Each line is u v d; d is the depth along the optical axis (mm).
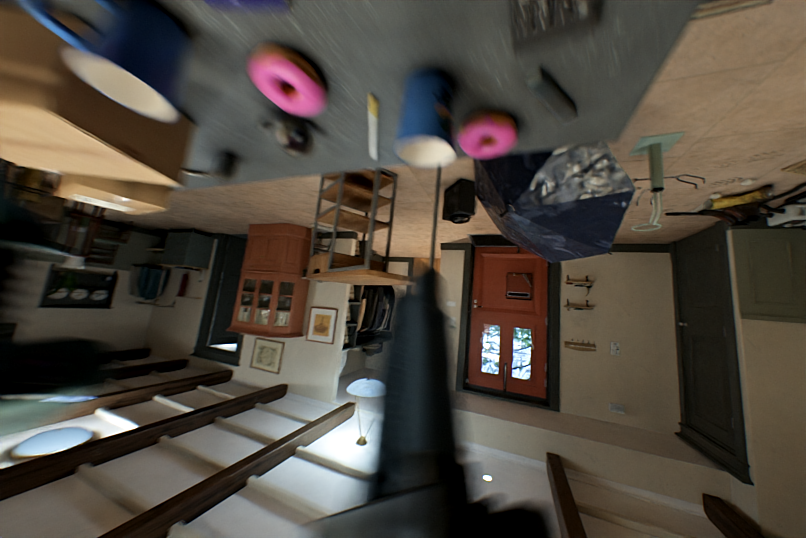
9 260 221
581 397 3601
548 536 65
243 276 4483
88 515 1869
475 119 461
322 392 4131
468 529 65
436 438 86
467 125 475
